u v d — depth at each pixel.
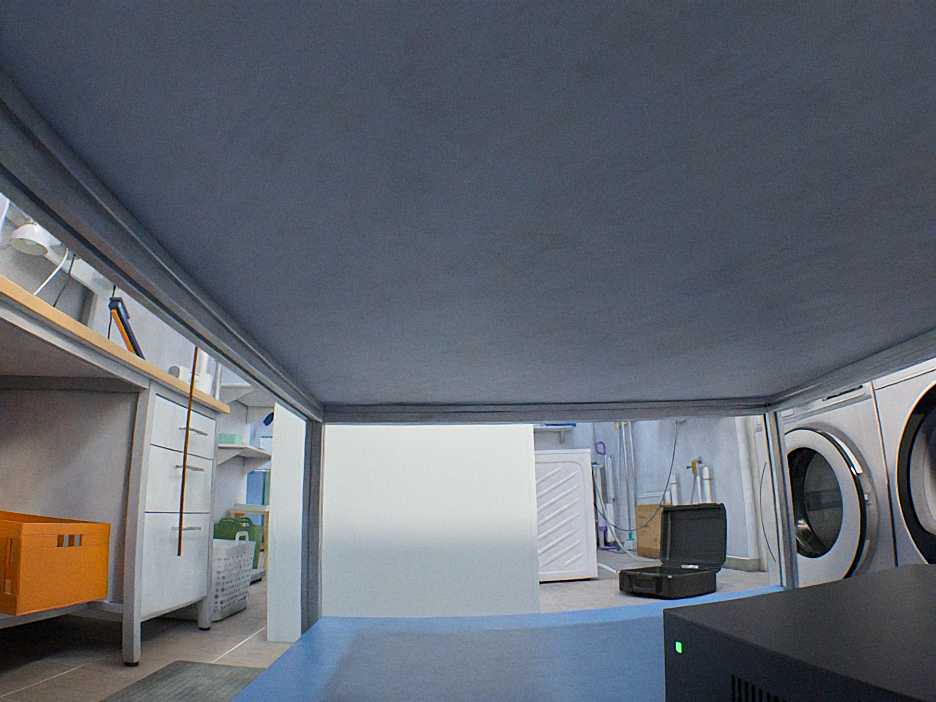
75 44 0.257
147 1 0.240
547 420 1.346
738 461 3.126
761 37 0.274
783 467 1.340
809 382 1.209
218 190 0.420
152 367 1.498
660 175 0.416
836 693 0.241
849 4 0.241
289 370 0.989
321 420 1.298
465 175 0.417
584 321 0.757
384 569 1.872
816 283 0.629
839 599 0.418
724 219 0.482
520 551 1.940
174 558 1.621
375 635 1.026
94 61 0.273
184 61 0.285
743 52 0.287
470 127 0.362
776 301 0.690
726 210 0.466
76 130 0.329
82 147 0.348
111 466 1.491
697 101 0.331
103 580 1.314
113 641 1.496
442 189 0.436
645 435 4.690
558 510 3.346
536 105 0.341
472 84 0.321
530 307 0.700
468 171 0.412
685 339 0.851
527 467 2.042
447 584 1.878
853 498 1.205
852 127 0.343
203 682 1.226
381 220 0.481
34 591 1.018
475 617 1.208
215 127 0.346
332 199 0.444
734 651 0.355
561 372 1.041
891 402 1.146
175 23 0.257
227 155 0.377
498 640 0.981
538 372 1.036
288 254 0.538
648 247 0.539
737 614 0.428
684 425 3.913
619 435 5.389
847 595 0.427
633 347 0.888
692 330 0.806
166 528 1.586
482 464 2.029
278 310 0.690
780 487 1.322
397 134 0.367
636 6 0.261
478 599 1.871
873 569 1.150
